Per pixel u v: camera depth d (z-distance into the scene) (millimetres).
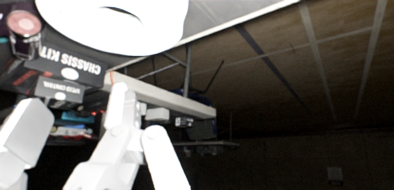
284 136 8191
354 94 3166
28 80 435
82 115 873
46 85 411
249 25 1535
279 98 3445
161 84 2845
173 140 11461
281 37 1682
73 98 443
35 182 16134
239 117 5159
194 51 1935
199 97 1805
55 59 406
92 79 461
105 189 86
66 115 962
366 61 2069
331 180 6958
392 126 6339
